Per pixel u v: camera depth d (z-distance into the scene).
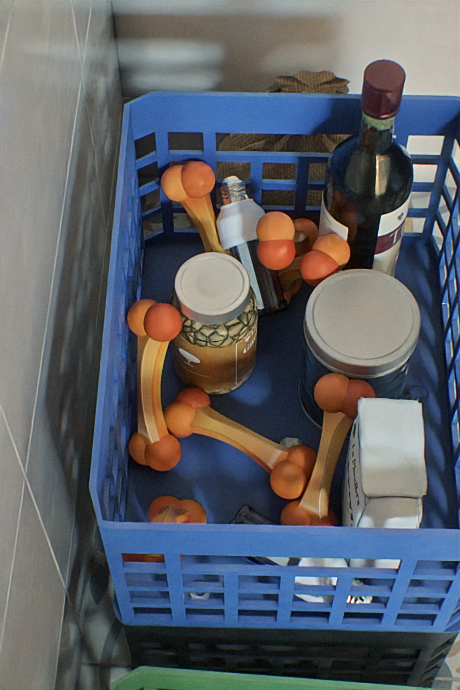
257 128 1.060
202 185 1.081
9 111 0.785
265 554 0.859
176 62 1.352
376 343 0.990
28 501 0.901
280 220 1.038
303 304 1.169
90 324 1.200
